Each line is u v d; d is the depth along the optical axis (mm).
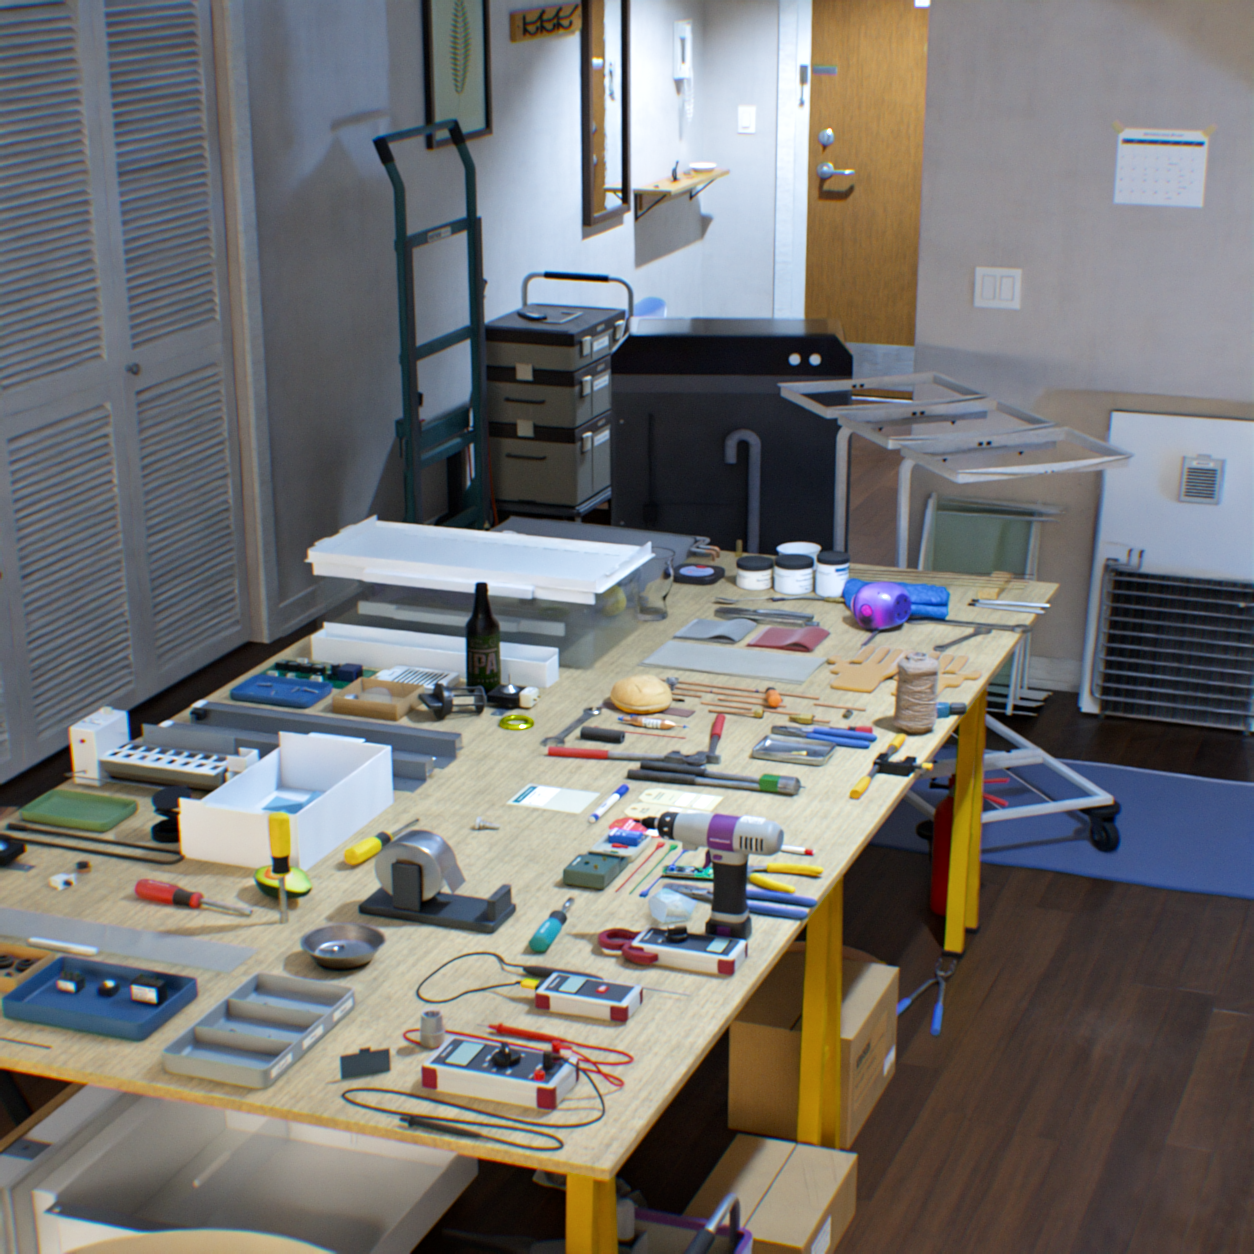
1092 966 4898
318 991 3134
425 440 7240
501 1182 4113
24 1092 4409
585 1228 3011
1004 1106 4358
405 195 6815
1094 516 6309
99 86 5809
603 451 7858
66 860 3574
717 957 3204
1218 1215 4013
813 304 9786
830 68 9419
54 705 6006
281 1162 4082
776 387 6207
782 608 4739
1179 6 5796
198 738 3861
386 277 7282
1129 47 5868
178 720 4140
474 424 7502
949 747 6072
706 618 4678
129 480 6163
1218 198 5921
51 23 5612
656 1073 2957
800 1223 3780
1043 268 6127
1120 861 5396
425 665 4364
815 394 6211
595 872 3463
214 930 3344
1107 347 6142
